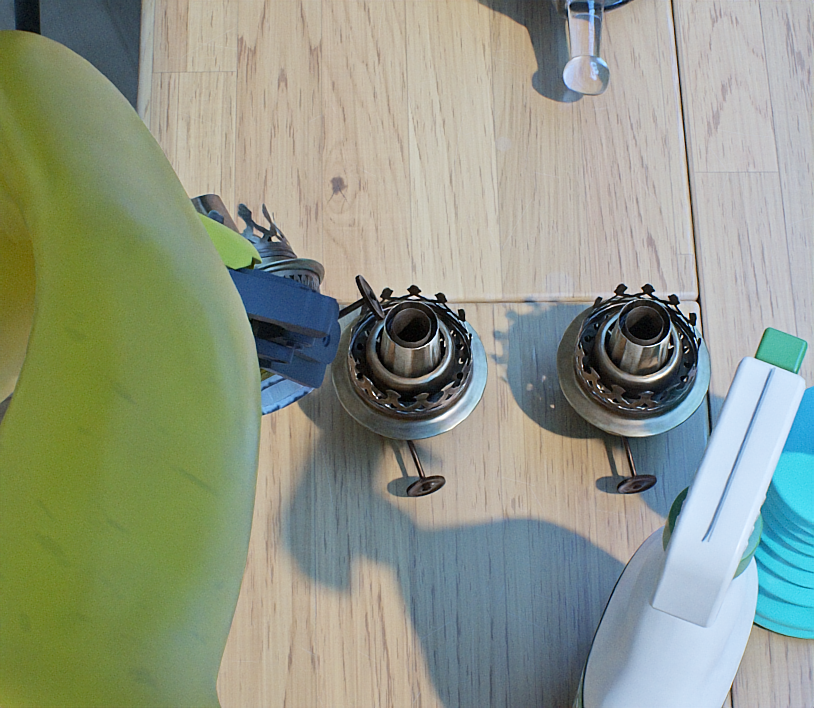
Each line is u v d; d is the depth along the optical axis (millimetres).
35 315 479
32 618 451
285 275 830
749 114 1133
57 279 482
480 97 1133
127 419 474
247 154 1117
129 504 470
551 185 1112
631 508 1041
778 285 1091
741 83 1140
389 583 1023
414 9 1155
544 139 1124
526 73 1140
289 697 999
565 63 1143
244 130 1122
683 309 1085
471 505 1040
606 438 1055
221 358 502
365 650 1009
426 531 1034
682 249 1099
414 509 1038
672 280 1091
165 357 486
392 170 1114
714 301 1087
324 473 1045
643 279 1091
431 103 1131
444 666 1007
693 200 1111
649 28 1153
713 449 762
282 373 801
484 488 1043
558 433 1056
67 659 446
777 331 782
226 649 1008
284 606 1017
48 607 453
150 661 457
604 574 1027
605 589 1024
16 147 508
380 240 1097
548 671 1006
